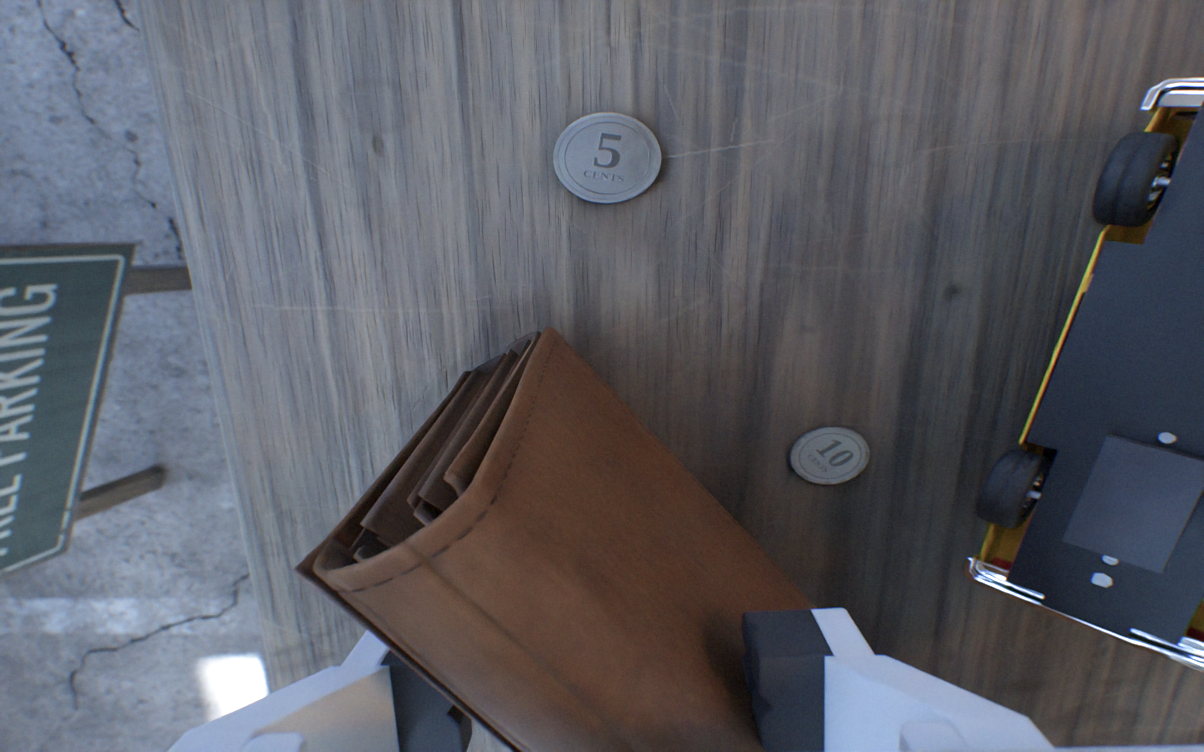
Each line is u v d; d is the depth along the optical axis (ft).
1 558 3.171
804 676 0.344
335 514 0.646
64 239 3.551
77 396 3.119
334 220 0.560
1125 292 0.494
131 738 4.594
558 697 0.294
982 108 0.531
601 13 0.512
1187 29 0.513
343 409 0.612
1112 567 0.520
